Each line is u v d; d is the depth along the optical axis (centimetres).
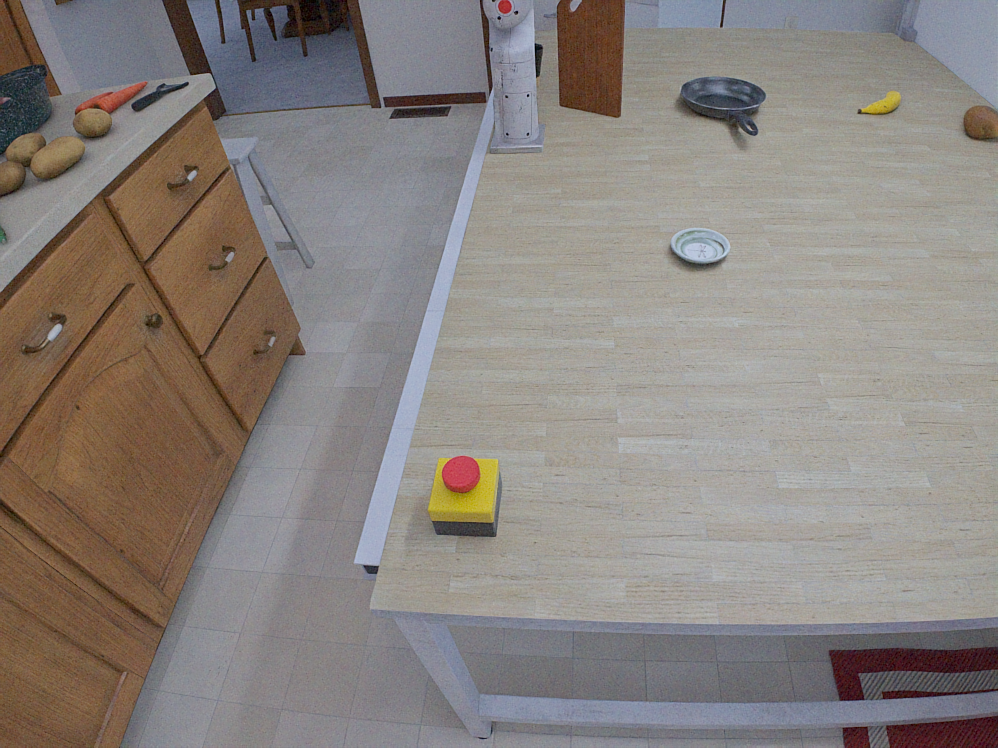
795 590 57.8
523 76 117.1
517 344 85.2
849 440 70.1
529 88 119.6
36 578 84.8
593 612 57.7
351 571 138.1
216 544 144.5
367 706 116.6
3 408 80.2
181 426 124.5
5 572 78.8
